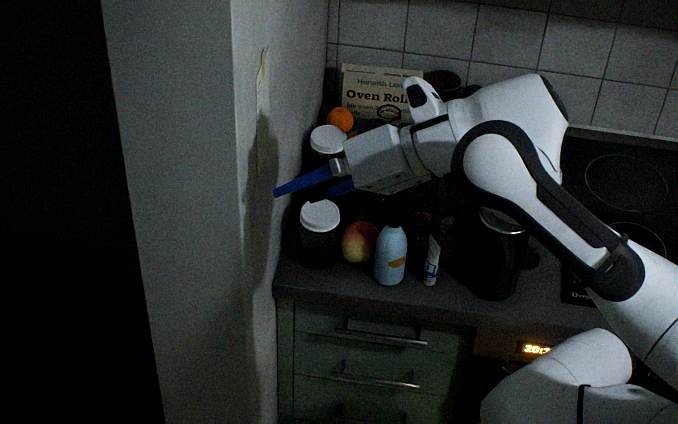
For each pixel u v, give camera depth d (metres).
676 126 2.169
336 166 1.198
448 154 1.185
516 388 1.299
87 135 2.462
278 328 1.989
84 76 2.325
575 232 1.026
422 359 1.988
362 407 2.142
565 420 1.254
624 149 2.153
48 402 2.685
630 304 1.020
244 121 1.244
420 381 2.042
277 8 1.479
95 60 2.285
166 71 1.158
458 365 1.984
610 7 1.985
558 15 2.019
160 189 1.302
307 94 1.964
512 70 2.136
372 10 2.084
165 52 1.138
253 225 1.541
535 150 1.064
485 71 2.149
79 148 2.499
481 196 1.065
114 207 2.636
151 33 1.122
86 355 2.809
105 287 2.891
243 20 1.244
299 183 1.233
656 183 2.076
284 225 1.897
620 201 2.029
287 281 1.837
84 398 2.701
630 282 1.007
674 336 1.005
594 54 2.072
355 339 1.975
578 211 1.027
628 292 1.010
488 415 1.302
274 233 1.779
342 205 1.875
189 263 1.400
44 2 2.187
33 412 2.659
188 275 1.419
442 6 2.049
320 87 2.165
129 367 2.786
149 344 2.849
